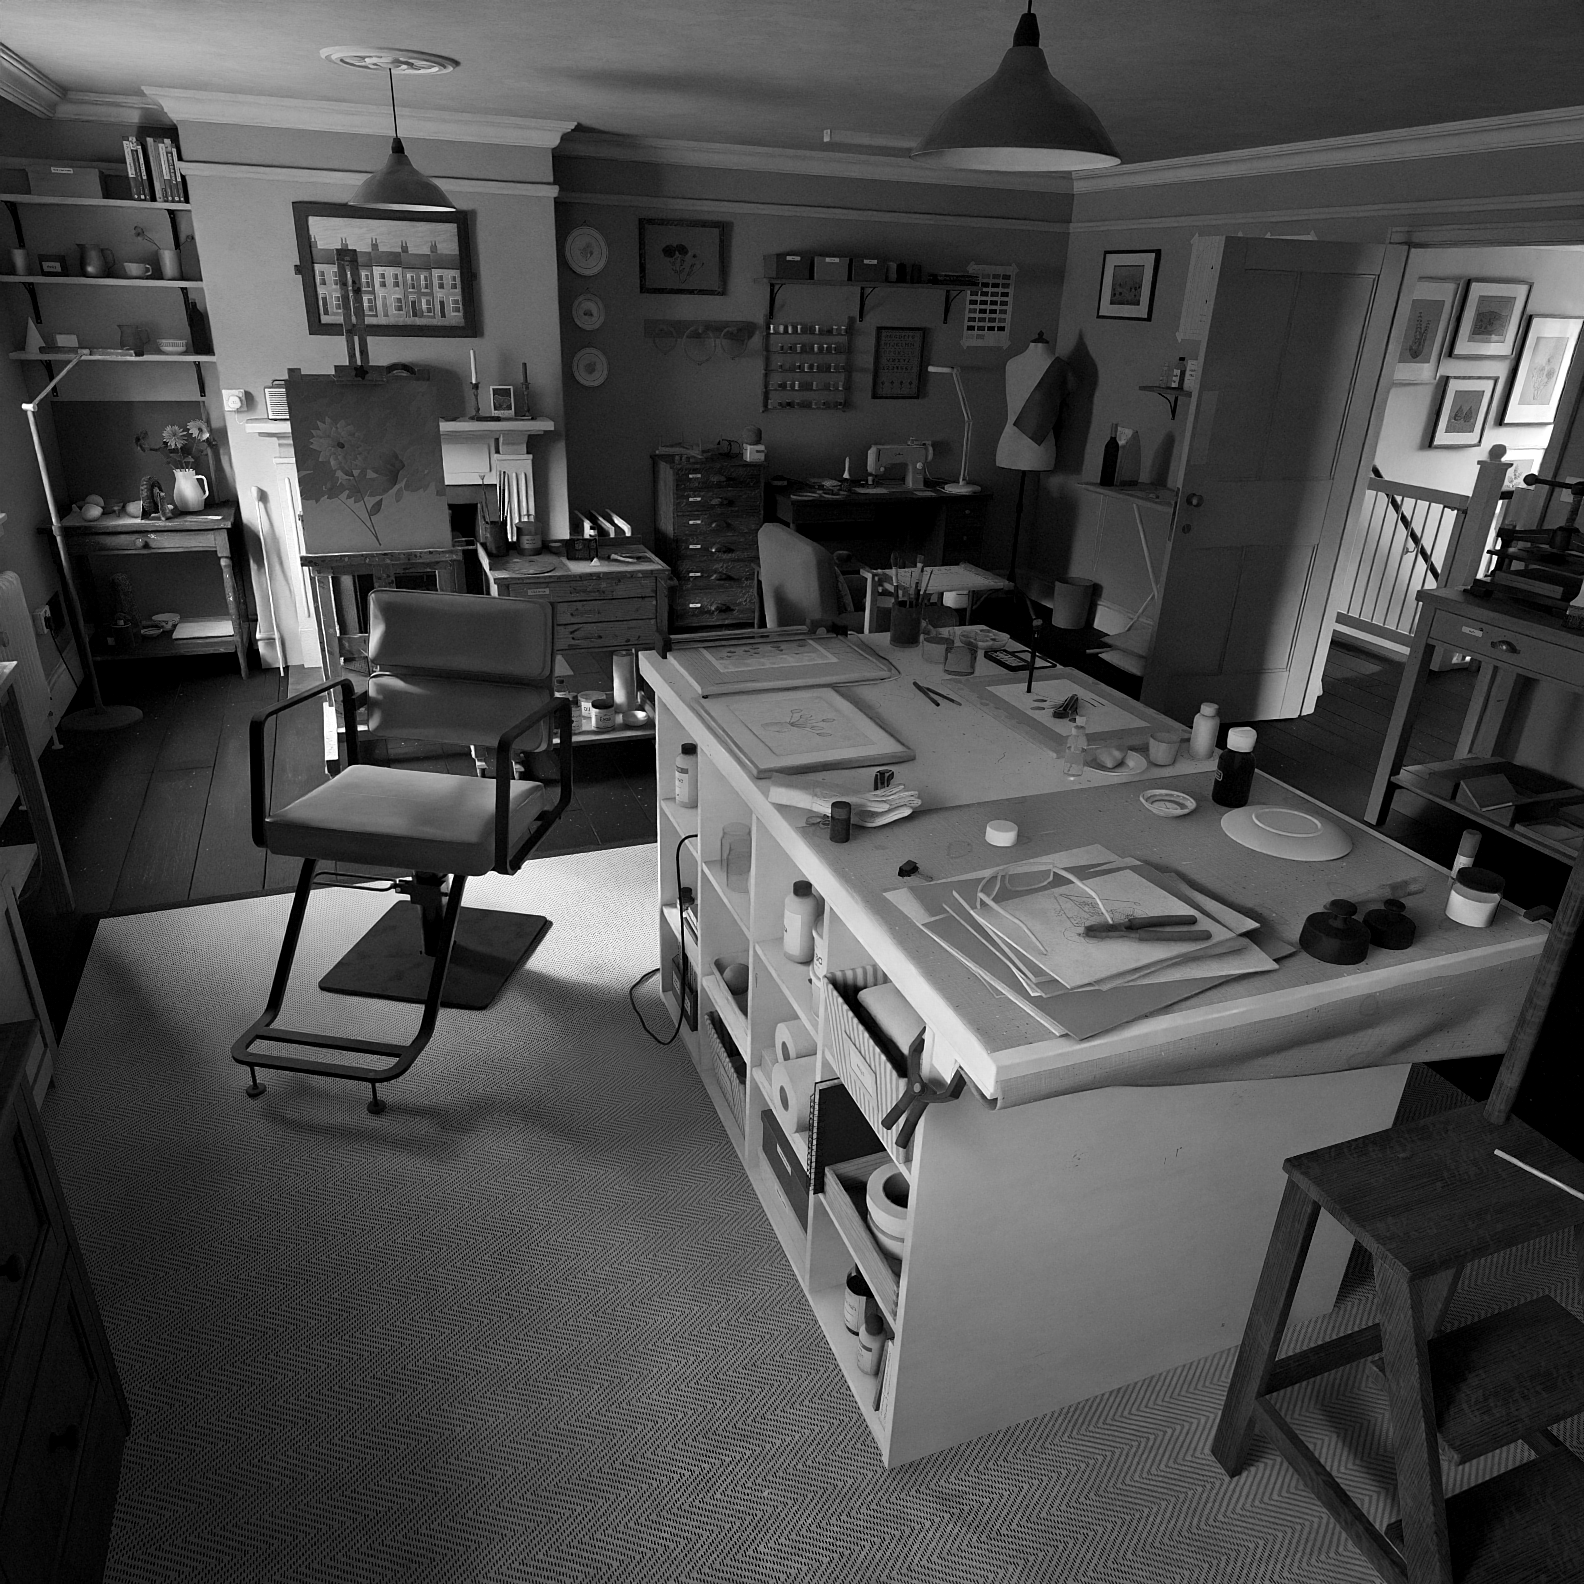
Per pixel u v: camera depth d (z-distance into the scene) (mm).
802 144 5416
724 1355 2024
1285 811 1967
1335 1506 1626
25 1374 1436
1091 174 6045
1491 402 6704
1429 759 4842
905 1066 1630
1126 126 4494
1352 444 4736
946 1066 1459
